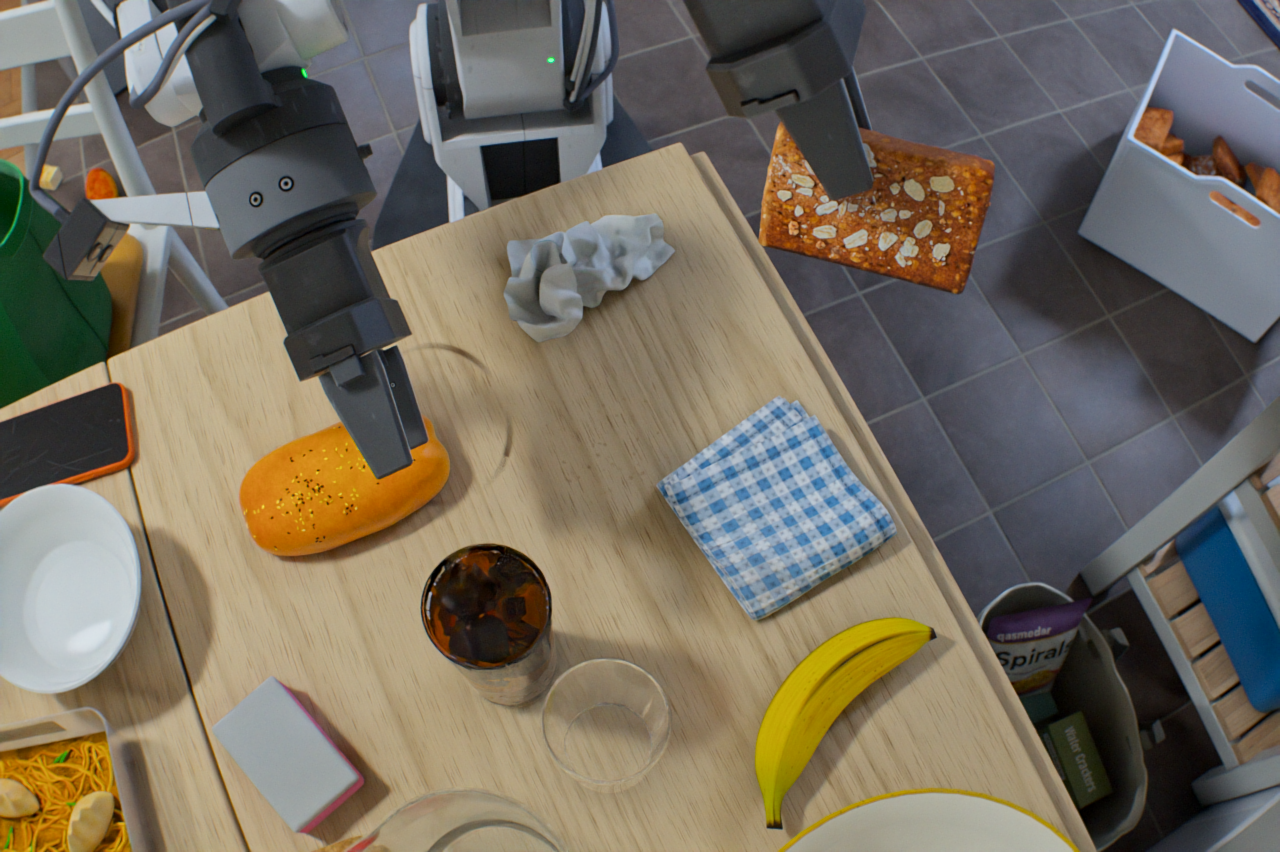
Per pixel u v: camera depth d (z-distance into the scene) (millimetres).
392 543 738
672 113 1865
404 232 1537
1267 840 994
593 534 747
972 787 679
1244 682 1295
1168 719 1436
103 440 750
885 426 1623
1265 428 1038
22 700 669
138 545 726
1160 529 1295
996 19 2015
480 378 794
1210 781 1335
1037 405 1648
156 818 643
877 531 726
